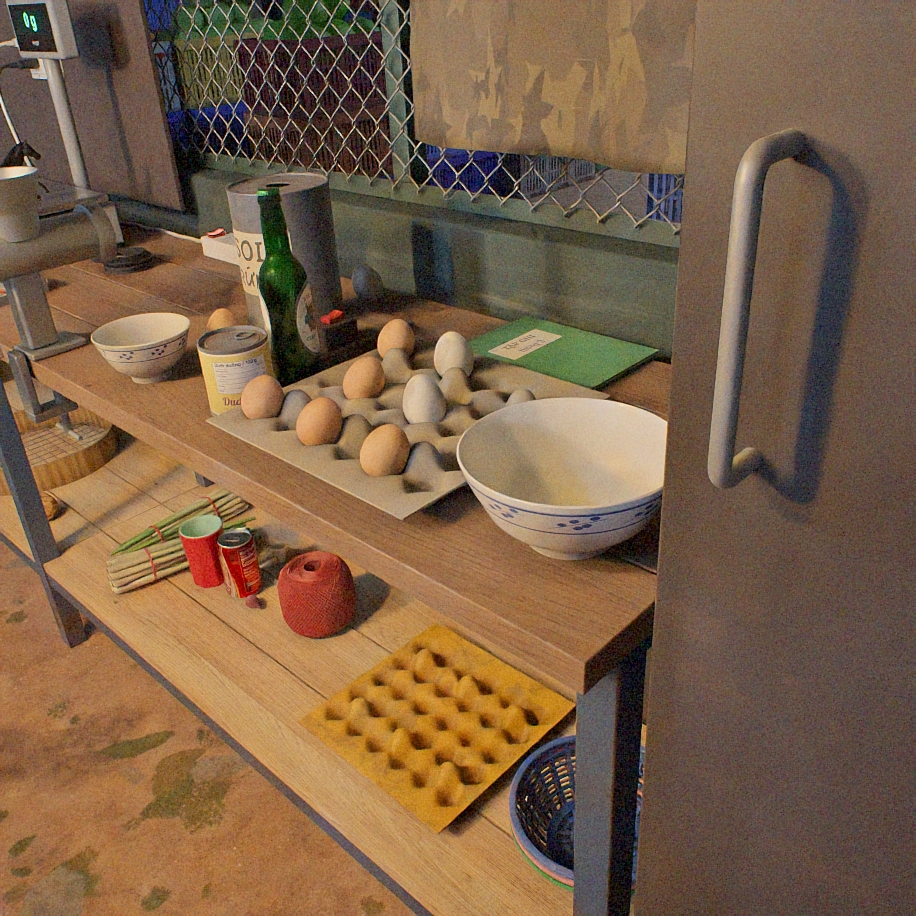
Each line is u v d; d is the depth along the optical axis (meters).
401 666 1.423
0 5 1.873
